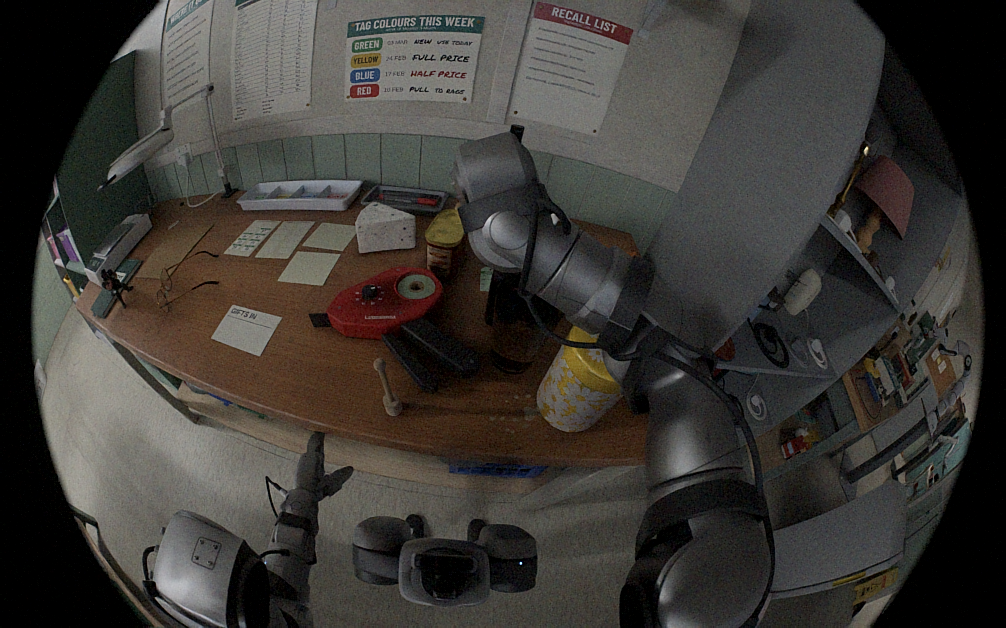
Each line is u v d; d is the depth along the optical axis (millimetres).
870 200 426
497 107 538
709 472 129
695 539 105
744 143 401
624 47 406
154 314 311
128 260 340
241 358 331
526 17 374
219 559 59
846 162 181
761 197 380
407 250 541
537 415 380
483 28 399
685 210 624
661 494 140
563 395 323
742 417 122
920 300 680
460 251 484
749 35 272
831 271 715
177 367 279
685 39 357
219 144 493
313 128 536
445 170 658
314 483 357
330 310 382
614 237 716
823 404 1273
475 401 377
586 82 483
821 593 541
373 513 929
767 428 971
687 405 164
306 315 406
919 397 860
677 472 139
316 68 420
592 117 545
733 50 336
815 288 695
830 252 679
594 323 202
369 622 619
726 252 483
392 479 1038
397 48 420
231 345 337
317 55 394
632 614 101
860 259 295
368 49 410
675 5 295
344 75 451
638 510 1099
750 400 1011
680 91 460
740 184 431
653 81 457
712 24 303
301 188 609
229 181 598
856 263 579
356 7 320
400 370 384
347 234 543
